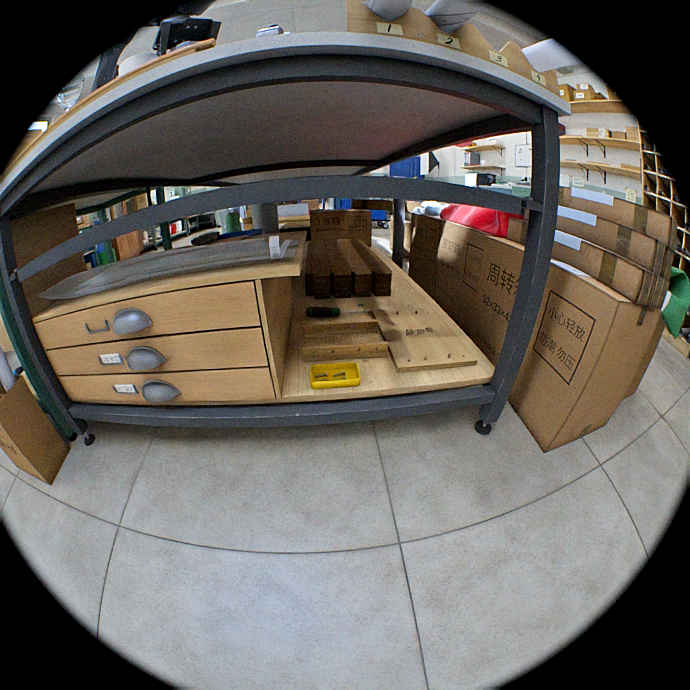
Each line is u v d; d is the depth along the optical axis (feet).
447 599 0.940
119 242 10.376
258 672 0.568
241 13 3.391
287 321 2.295
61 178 1.042
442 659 0.602
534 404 1.868
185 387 1.589
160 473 1.680
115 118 0.627
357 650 0.732
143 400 1.628
